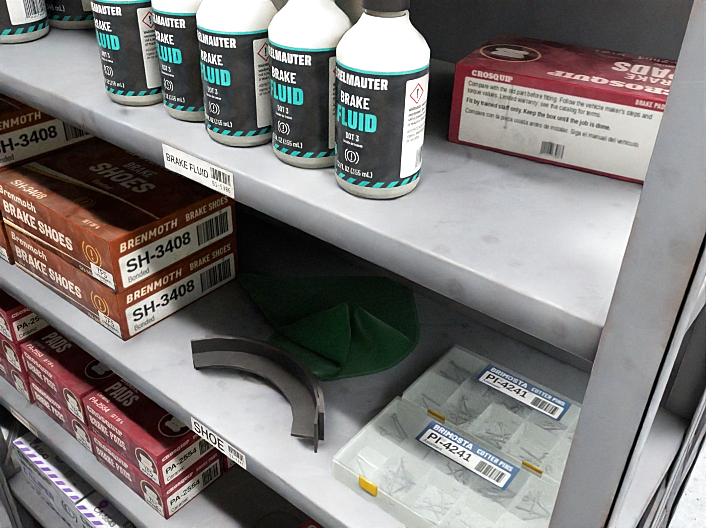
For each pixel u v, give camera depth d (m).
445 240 0.476
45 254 0.952
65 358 1.173
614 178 0.565
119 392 1.108
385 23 0.467
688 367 0.789
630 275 0.372
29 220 0.941
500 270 0.447
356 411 0.810
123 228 0.851
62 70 0.758
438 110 0.686
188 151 0.592
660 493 0.837
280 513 1.091
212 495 1.116
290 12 0.513
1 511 1.923
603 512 0.454
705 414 1.115
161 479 1.027
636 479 0.737
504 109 0.581
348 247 0.512
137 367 0.863
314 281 1.029
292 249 1.105
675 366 0.807
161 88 0.671
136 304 0.895
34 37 0.846
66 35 0.873
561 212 0.515
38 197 0.912
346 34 0.484
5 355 1.257
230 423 0.789
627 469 0.428
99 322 0.929
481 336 0.932
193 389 0.833
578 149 0.567
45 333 1.227
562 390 0.849
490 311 0.450
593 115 0.548
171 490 1.056
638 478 0.738
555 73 0.566
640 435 0.417
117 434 1.062
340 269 1.060
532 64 0.585
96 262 0.865
